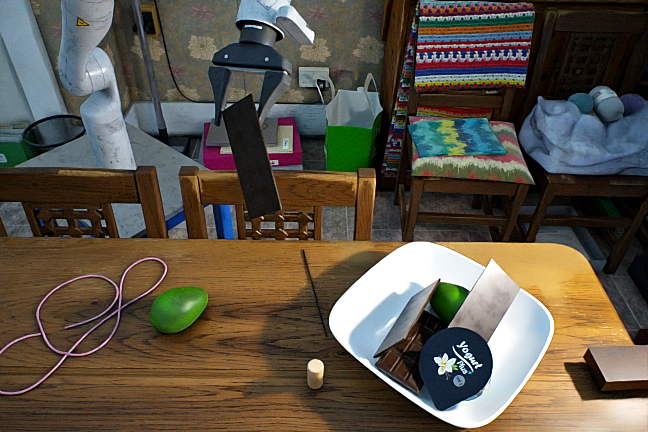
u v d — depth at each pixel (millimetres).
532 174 2355
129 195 1033
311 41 775
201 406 760
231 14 2326
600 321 889
